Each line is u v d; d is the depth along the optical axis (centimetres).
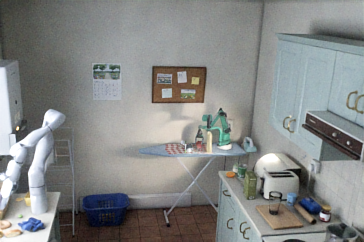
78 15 369.7
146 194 440.3
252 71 417.1
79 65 384.2
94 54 383.4
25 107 387.8
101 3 369.9
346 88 205.7
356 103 190.1
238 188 307.4
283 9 352.1
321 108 230.3
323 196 287.7
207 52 402.2
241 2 392.3
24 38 367.8
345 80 206.4
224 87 417.3
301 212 268.6
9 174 227.7
